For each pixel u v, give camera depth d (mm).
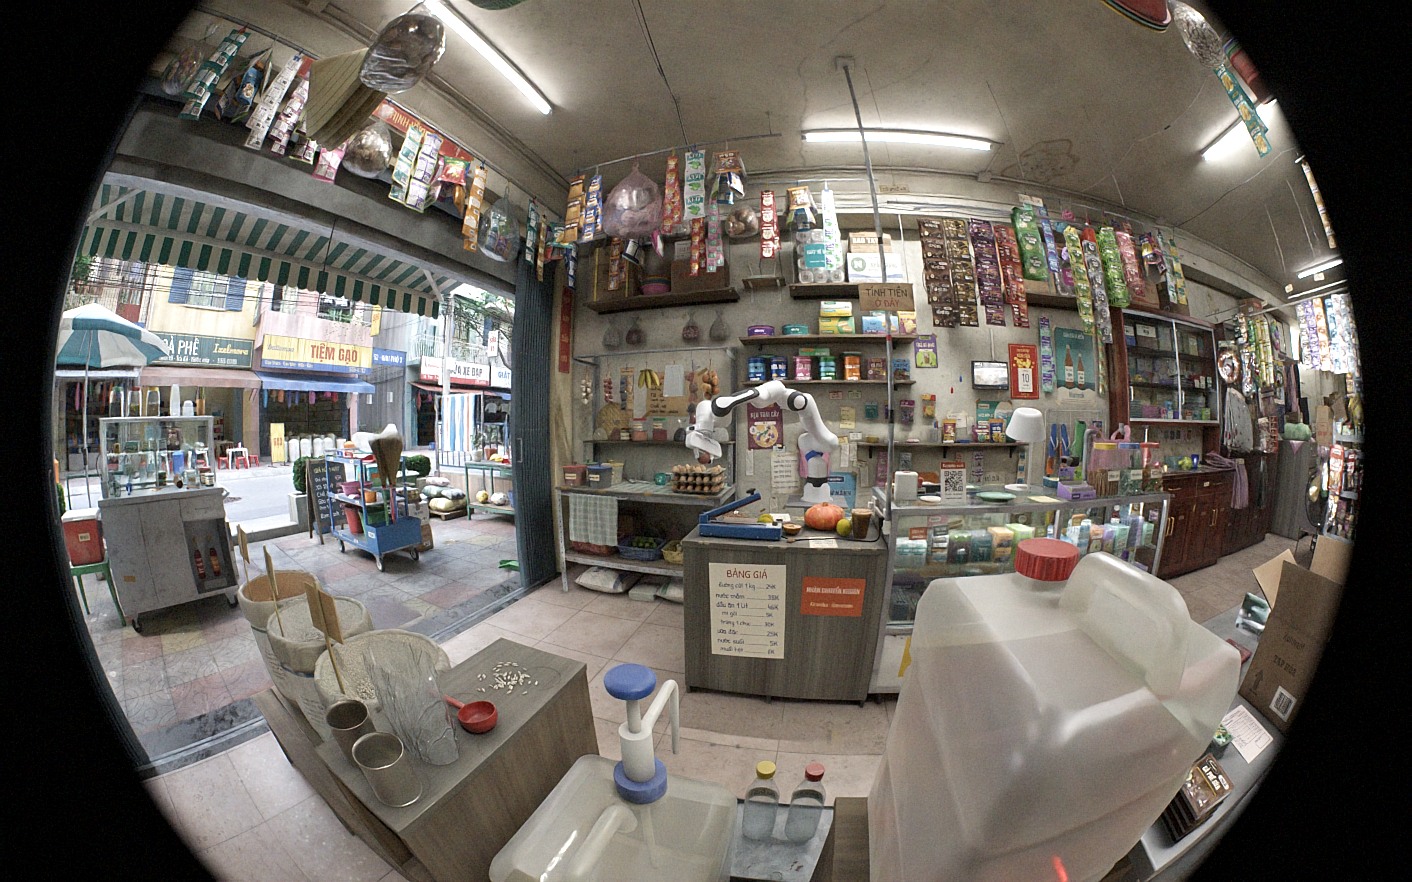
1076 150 1359
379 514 2773
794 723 1349
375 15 639
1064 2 447
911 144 1878
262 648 583
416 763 351
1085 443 1364
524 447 2734
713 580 1531
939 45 1047
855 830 302
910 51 1143
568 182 2462
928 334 2530
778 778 1047
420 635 729
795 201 2228
